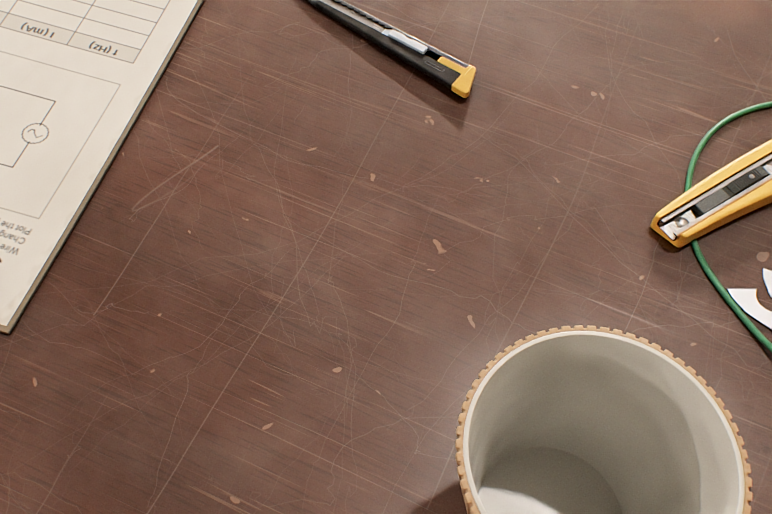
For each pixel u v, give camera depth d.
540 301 0.476
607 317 0.472
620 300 0.477
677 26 0.570
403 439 0.439
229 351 0.461
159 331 0.467
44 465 0.433
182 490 0.427
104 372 0.456
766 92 0.544
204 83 0.548
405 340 0.465
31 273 0.480
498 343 0.464
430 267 0.486
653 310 0.474
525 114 0.537
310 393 0.450
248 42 0.564
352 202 0.506
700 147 0.521
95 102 0.536
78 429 0.442
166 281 0.481
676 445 0.363
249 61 0.556
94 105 0.535
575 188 0.511
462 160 0.521
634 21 0.572
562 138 0.528
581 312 0.473
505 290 0.479
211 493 0.426
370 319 0.470
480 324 0.469
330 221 0.500
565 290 0.479
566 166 0.519
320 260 0.488
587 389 0.382
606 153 0.523
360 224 0.499
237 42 0.564
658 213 0.487
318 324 0.469
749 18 0.573
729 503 0.322
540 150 0.524
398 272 0.484
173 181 0.513
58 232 0.493
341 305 0.474
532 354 0.351
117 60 0.552
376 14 0.576
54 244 0.489
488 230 0.497
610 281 0.482
